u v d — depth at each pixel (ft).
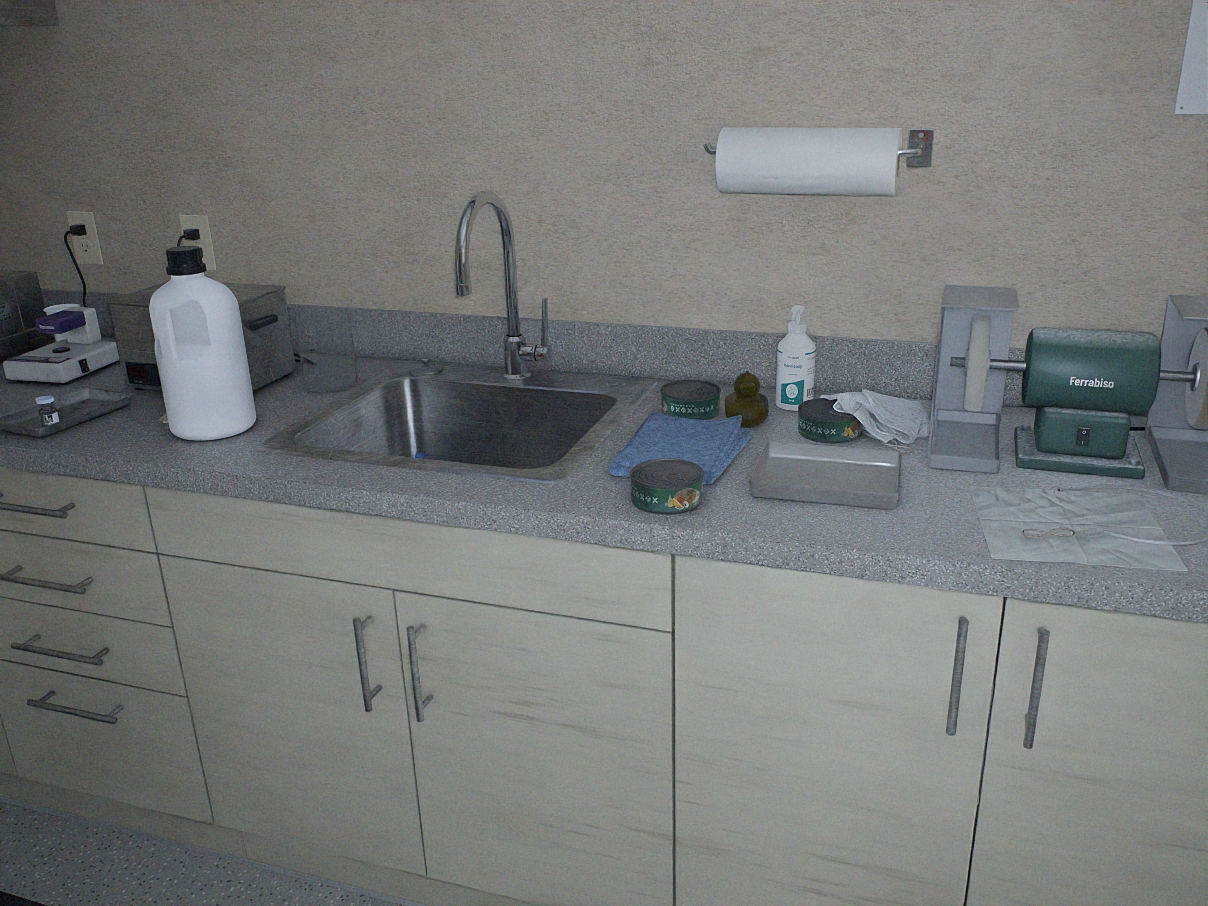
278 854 6.697
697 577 4.706
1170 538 4.282
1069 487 4.724
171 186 7.146
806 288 5.997
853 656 4.596
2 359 7.262
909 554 4.213
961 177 5.520
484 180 6.394
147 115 7.003
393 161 6.544
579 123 6.076
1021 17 5.168
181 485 5.340
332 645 5.586
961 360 5.102
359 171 6.645
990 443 5.281
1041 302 5.616
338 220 6.823
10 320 7.201
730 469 5.083
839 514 4.578
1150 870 4.507
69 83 7.111
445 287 6.747
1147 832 4.446
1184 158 5.161
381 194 6.654
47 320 6.724
